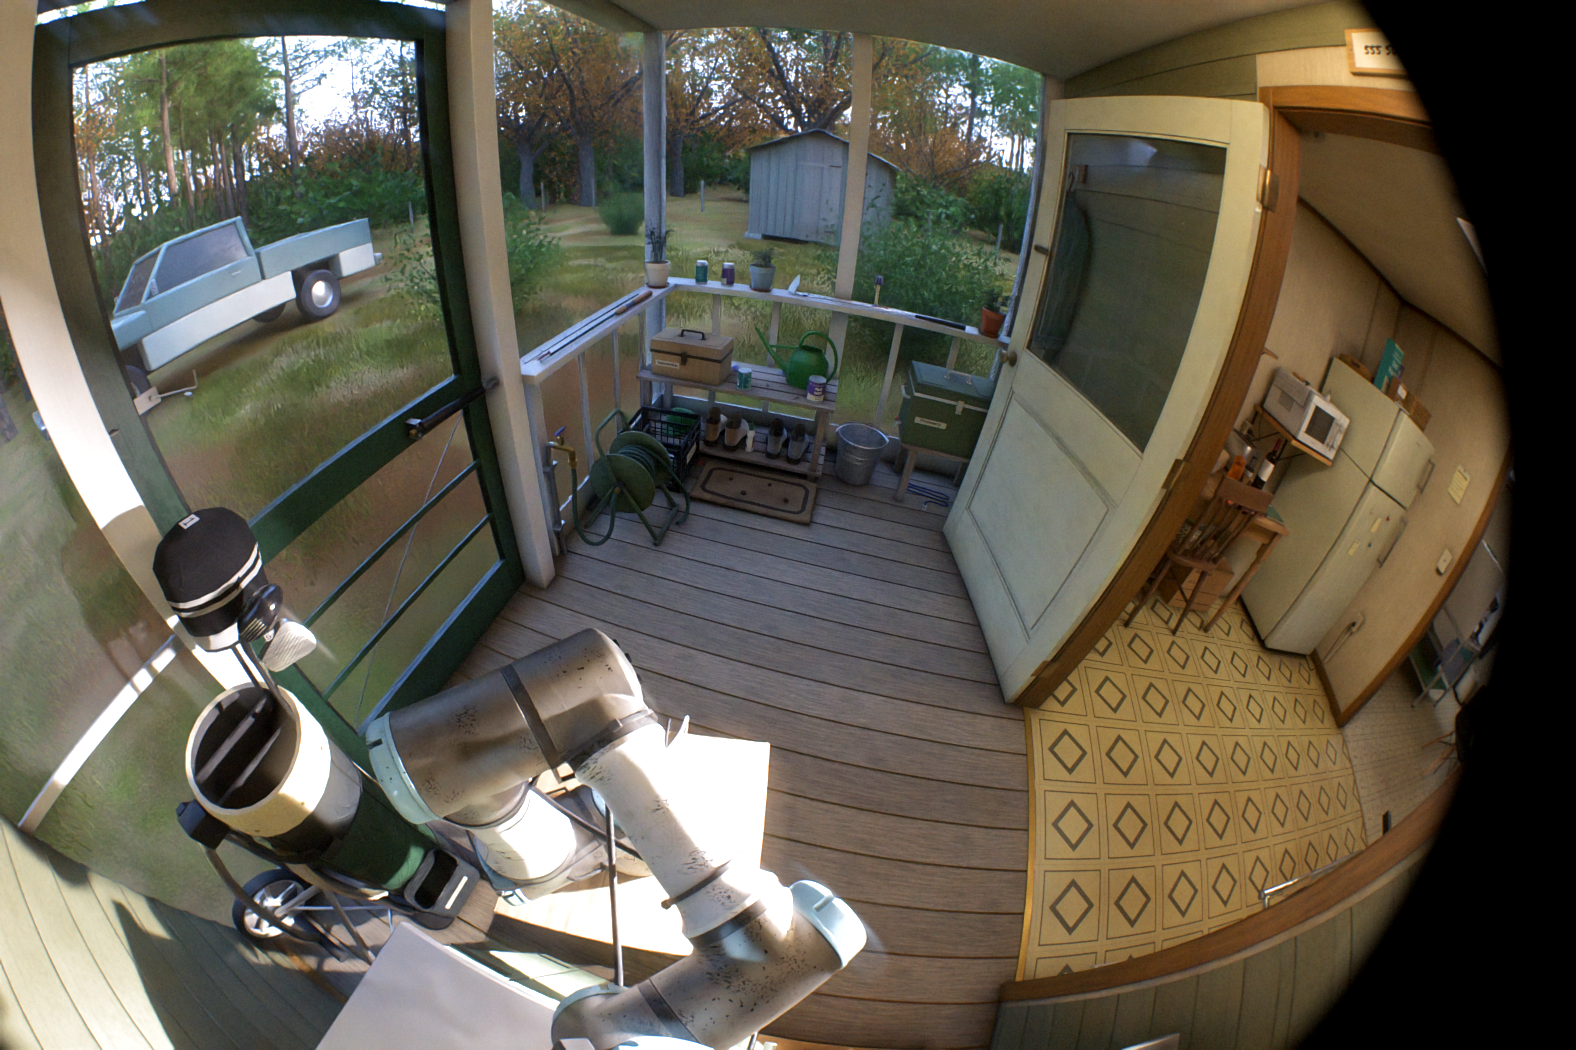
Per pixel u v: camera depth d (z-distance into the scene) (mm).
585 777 257
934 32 1225
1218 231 495
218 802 410
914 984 707
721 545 2157
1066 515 1226
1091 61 859
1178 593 1550
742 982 156
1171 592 1594
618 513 2342
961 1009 600
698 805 243
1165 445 787
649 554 2116
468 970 343
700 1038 132
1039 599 1322
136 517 490
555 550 2085
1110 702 1291
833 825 1154
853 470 2460
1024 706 1371
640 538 2199
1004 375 1644
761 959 166
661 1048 105
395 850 692
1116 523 974
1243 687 1078
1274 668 1058
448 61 871
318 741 557
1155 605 1629
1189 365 682
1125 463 949
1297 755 628
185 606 435
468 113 951
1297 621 972
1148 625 1543
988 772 1202
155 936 314
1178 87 489
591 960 858
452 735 243
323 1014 511
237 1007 315
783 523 2271
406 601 1315
